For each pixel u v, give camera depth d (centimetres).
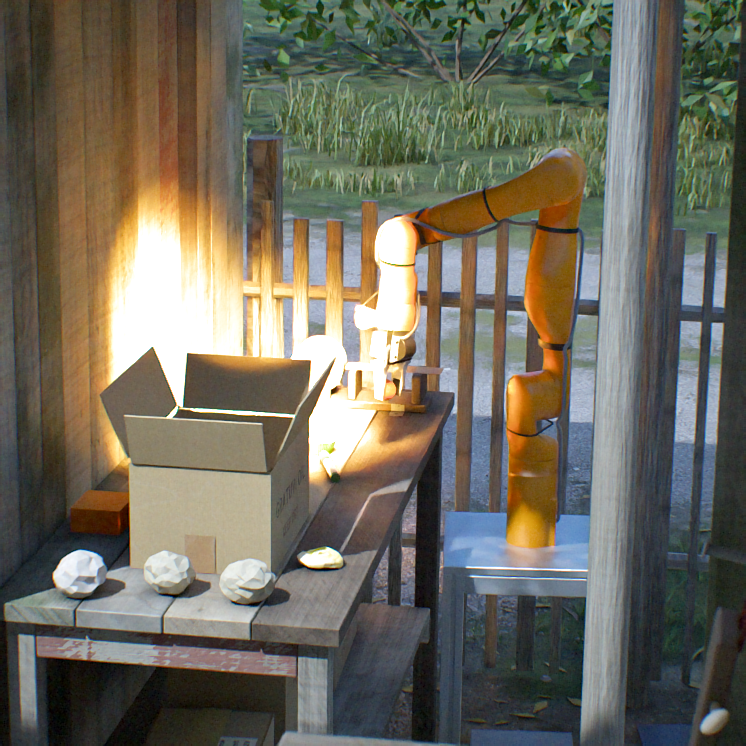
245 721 359.5
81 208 362.2
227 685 365.7
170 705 368.8
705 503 635.8
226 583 322.3
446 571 383.4
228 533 334.6
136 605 323.3
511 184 373.9
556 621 501.0
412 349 390.3
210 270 458.0
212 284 460.4
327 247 486.7
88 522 354.1
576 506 631.2
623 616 303.9
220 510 333.8
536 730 478.3
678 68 453.1
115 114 379.5
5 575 333.3
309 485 381.1
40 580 332.9
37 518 348.0
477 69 1614.5
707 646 157.3
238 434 326.6
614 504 298.6
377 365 390.8
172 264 425.7
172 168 421.4
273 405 362.0
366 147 1237.0
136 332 401.9
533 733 417.5
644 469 475.9
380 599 554.6
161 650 323.2
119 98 381.5
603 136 1264.9
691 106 1423.4
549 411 387.2
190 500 334.1
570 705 491.8
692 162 1225.5
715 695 114.6
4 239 323.6
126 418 328.2
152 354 359.9
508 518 394.7
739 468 153.0
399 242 381.6
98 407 379.5
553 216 380.2
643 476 476.4
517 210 375.1
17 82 325.7
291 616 319.8
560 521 408.1
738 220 148.4
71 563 324.4
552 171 370.3
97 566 325.0
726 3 1447.2
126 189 389.4
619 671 305.9
